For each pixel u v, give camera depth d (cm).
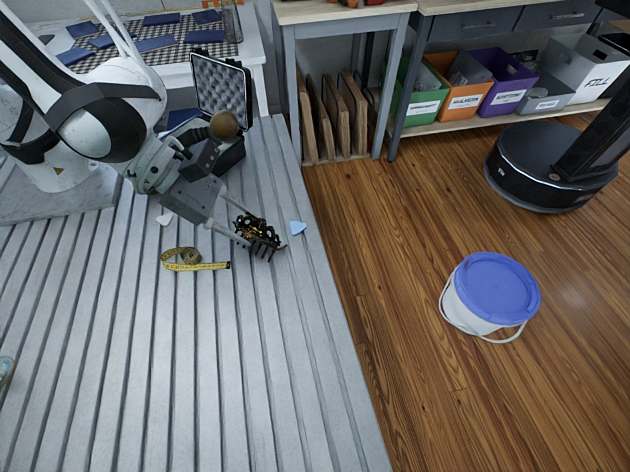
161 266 65.0
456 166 193.0
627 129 125.3
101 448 45.8
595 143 133.0
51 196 76.9
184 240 69.0
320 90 225.3
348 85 180.8
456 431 108.8
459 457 104.3
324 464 43.7
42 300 61.1
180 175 51.9
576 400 113.4
